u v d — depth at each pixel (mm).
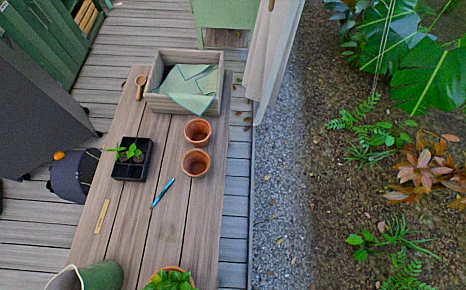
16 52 1216
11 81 1088
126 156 852
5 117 1195
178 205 818
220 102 980
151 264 734
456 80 1410
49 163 1721
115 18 2454
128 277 717
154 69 938
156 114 985
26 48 1530
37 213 1559
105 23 2418
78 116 1577
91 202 819
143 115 982
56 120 1402
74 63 1986
